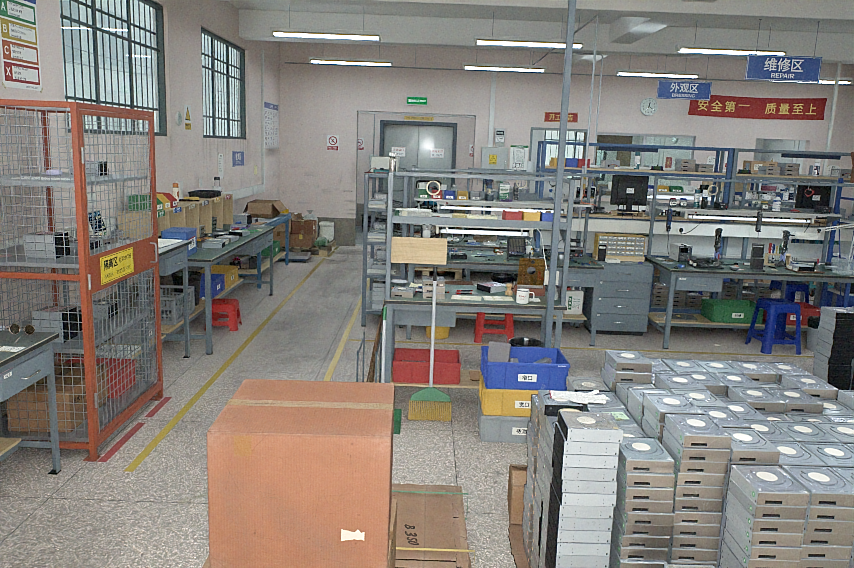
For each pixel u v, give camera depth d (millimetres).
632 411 2577
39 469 3682
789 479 2019
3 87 4097
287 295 8067
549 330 4517
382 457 1910
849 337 4309
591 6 6480
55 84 4666
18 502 3347
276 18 9018
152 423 4327
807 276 6291
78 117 3471
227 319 6890
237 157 9206
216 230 7135
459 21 9024
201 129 7710
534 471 2902
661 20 7419
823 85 11638
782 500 1940
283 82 11631
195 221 6717
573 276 6304
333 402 2134
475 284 9152
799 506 1946
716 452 2103
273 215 9245
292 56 11553
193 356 5684
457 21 9024
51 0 4578
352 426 1959
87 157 5143
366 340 6338
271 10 9003
